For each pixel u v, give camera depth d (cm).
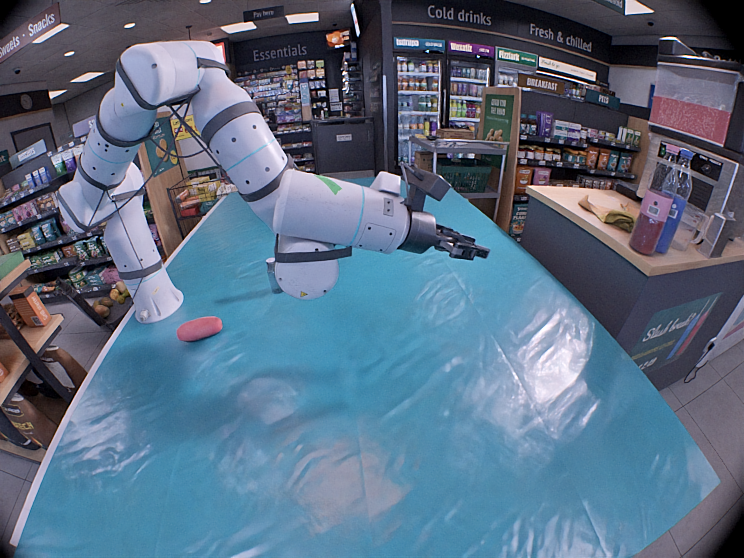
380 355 59.9
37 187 151.2
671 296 61.2
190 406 49.6
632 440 36.4
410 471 39.7
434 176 39.9
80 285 199.1
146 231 64.0
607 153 200.6
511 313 68.0
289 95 401.2
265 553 29.6
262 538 31.3
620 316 65.0
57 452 36.4
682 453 30.8
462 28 317.0
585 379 49.4
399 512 34.6
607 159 202.9
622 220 69.2
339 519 34.1
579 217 77.2
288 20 409.2
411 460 41.2
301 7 350.7
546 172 206.6
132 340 64.6
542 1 260.8
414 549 30.0
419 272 84.9
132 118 34.1
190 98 37.5
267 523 33.2
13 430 73.4
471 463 39.7
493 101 206.4
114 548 25.6
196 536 30.3
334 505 35.8
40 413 76.0
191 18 298.7
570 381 49.6
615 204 89.2
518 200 214.8
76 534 25.3
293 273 43.8
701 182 59.9
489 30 318.2
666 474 29.2
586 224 74.6
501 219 231.9
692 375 111.2
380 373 56.1
